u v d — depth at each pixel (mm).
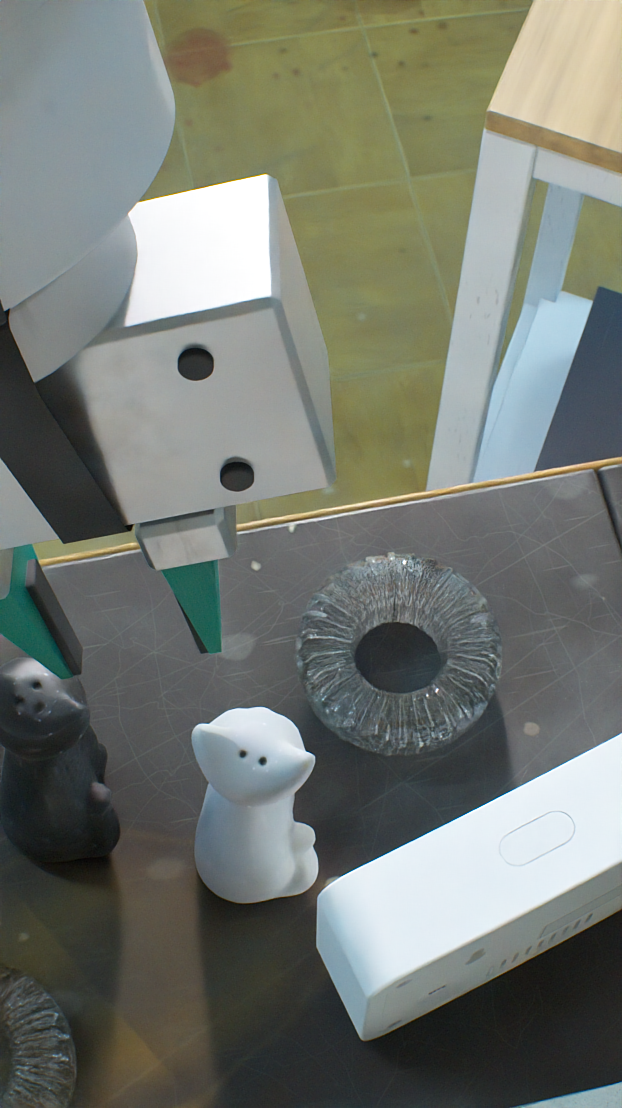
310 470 294
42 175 228
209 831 562
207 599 333
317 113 1884
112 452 288
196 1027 570
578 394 1430
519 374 1556
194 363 272
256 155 1853
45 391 277
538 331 1578
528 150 893
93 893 591
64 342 264
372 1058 567
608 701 631
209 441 288
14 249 231
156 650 634
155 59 251
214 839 560
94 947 582
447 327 1757
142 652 634
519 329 1597
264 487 297
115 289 270
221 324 269
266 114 1881
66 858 585
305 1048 568
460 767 617
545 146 885
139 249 283
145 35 246
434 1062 567
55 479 283
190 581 327
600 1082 565
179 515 310
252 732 510
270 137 1866
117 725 620
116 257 270
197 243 280
